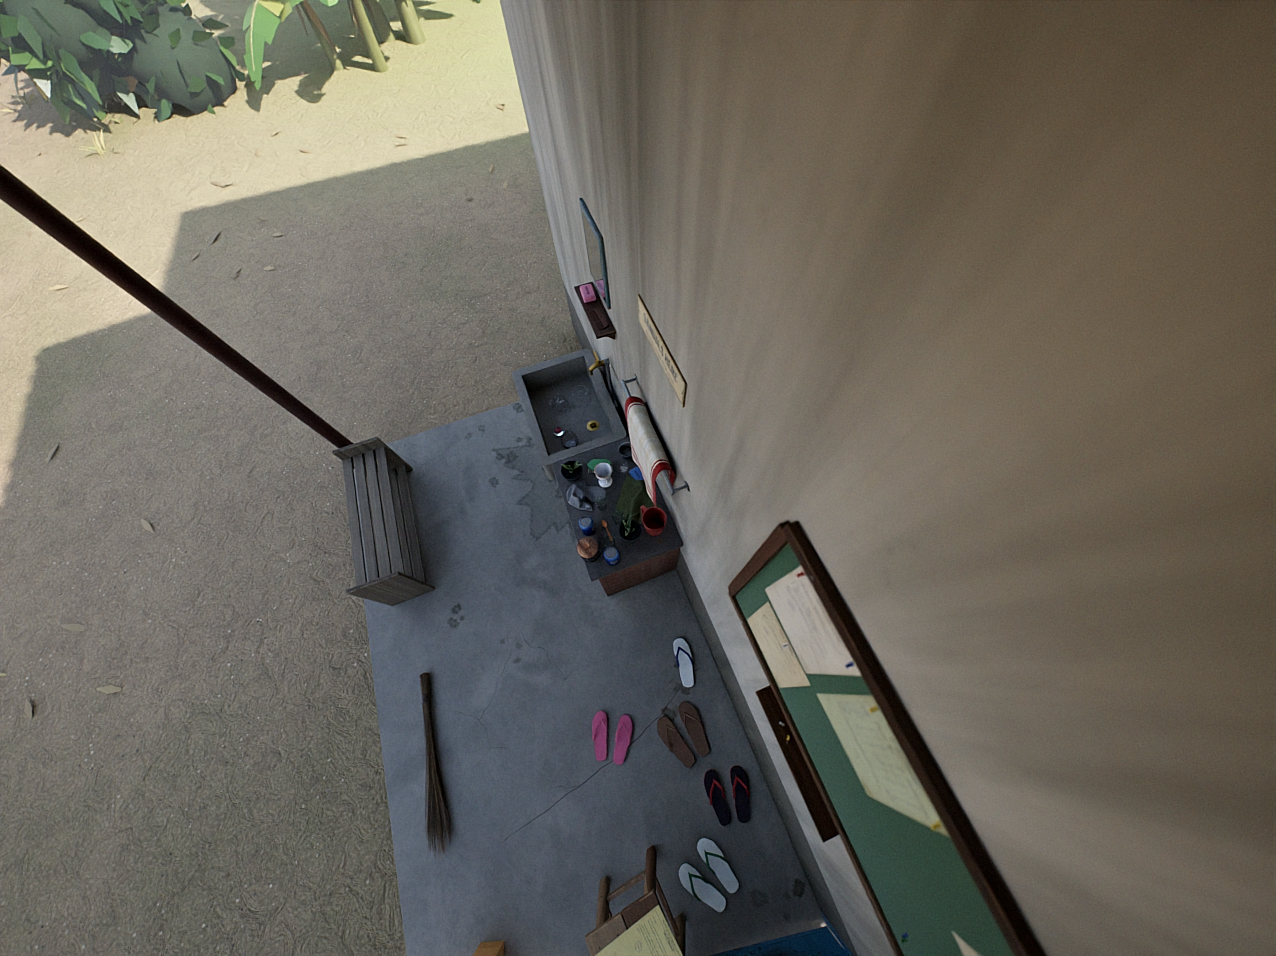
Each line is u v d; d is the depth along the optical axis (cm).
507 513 280.8
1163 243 24.8
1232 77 20.7
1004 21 28.1
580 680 239.5
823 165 46.7
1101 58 24.6
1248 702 28.2
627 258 130.9
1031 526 38.4
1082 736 40.7
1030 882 54.7
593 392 262.7
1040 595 39.8
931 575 52.7
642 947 157.0
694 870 203.8
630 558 204.8
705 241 78.9
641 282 125.7
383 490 251.2
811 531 78.6
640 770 221.8
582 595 258.7
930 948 88.8
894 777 77.5
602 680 239.4
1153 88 23.2
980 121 31.4
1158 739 34.3
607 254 153.2
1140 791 37.2
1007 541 41.2
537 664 243.1
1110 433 30.4
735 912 198.5
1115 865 42.0
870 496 58.8
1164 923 39.2
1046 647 41.1
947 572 50.0
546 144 189.9
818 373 60.3
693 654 244.5
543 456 227.9
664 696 235.8
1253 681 27.7
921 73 34.1
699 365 103.9
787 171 52.3
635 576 239.1
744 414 88.9
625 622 252.0
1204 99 21.7
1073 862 46.9
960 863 66.4
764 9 46.9
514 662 243.6
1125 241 26.3
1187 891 36.2
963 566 47.4
